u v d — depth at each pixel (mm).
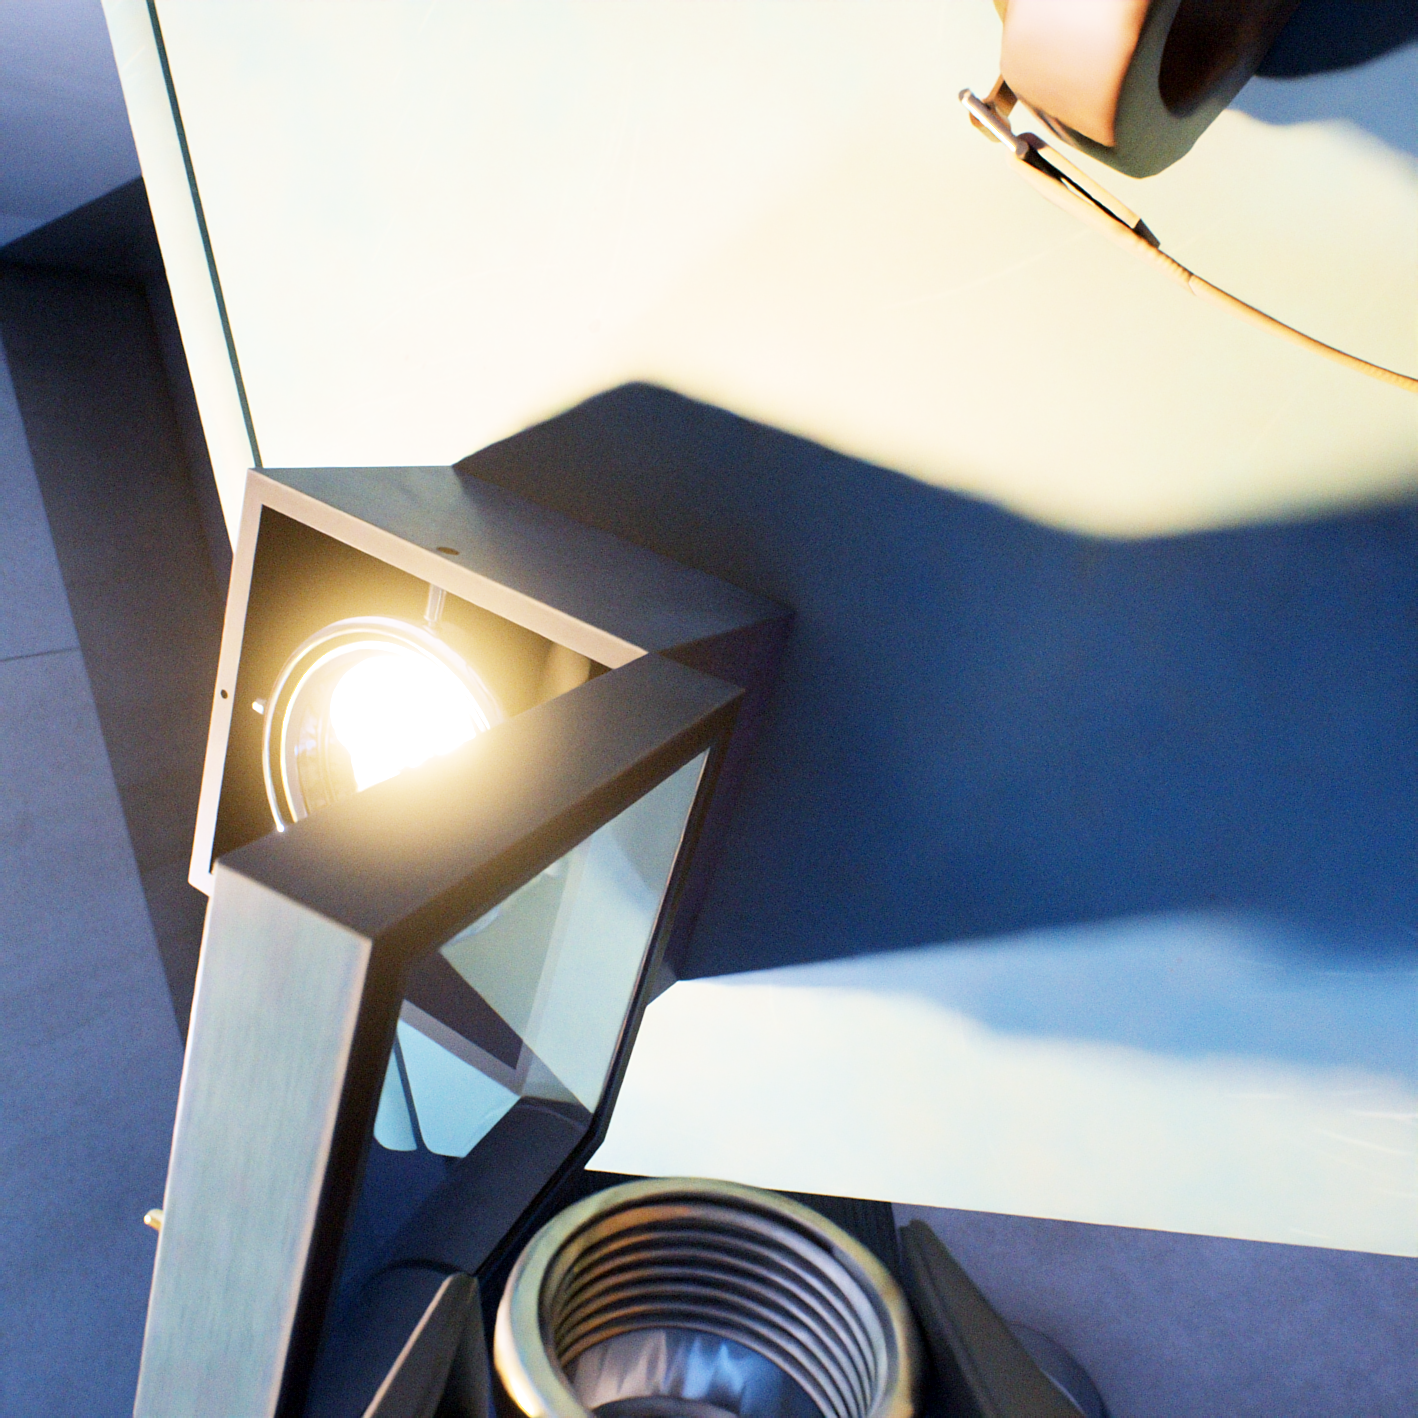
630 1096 305
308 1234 118
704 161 245
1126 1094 243
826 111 232
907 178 227
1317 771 214
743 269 246
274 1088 115
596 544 259
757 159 240
